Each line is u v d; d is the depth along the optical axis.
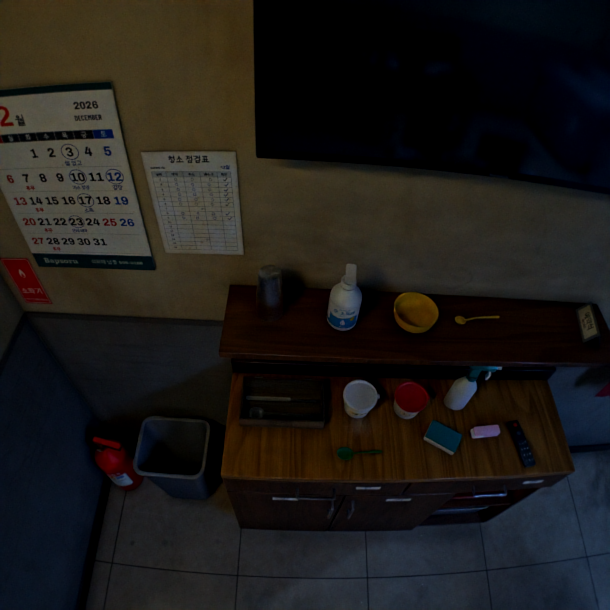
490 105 0.682
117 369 1.550
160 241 1.070
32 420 1.344
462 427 1.384
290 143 0.759
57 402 1.521
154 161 0.888
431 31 0.594
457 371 1.460
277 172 0.914
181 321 1.311
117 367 1.539
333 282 1.178
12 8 0.620
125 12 0.648
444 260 1.104
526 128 0.709
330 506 1.506
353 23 0.592
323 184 0.936
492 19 0.569
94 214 0.992
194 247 1.082
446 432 1.336
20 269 1.144
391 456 1.313
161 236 1.054
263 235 1.053
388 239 1.055
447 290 1.193
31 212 0.981
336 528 1.805
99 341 1.413
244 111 0.805
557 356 1.081
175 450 1.970
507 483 1.339
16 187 0.921
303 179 0.927
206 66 0.733
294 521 1.703
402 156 0.773
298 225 1.028
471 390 1.325
